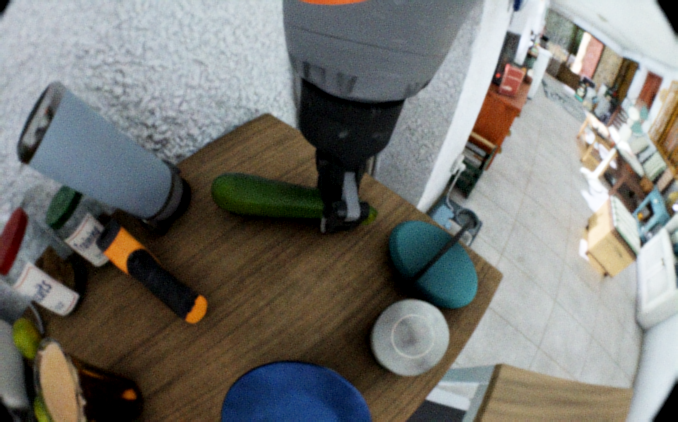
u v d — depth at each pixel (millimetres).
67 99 96
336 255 270
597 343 677
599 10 1063
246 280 249
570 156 1788
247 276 252
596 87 3210
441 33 85
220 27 277
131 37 185
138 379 161
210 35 275
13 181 113
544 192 1431
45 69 99
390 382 186
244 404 88
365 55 95
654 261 637
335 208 181
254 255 268
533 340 818
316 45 98
